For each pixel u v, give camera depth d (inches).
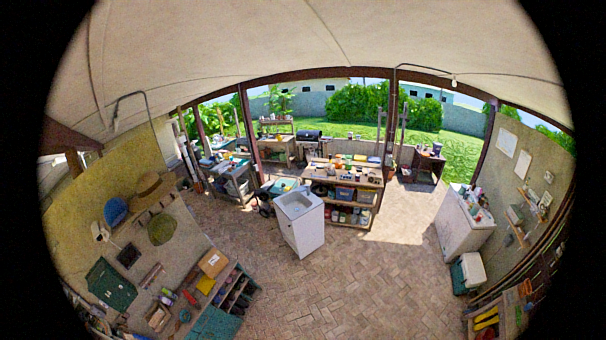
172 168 131.32
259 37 21.04
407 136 246.16
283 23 16.75
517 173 23.43
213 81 55.46
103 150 57.81
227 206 120.31
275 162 187.26
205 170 109.70
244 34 18.08
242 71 51.69
